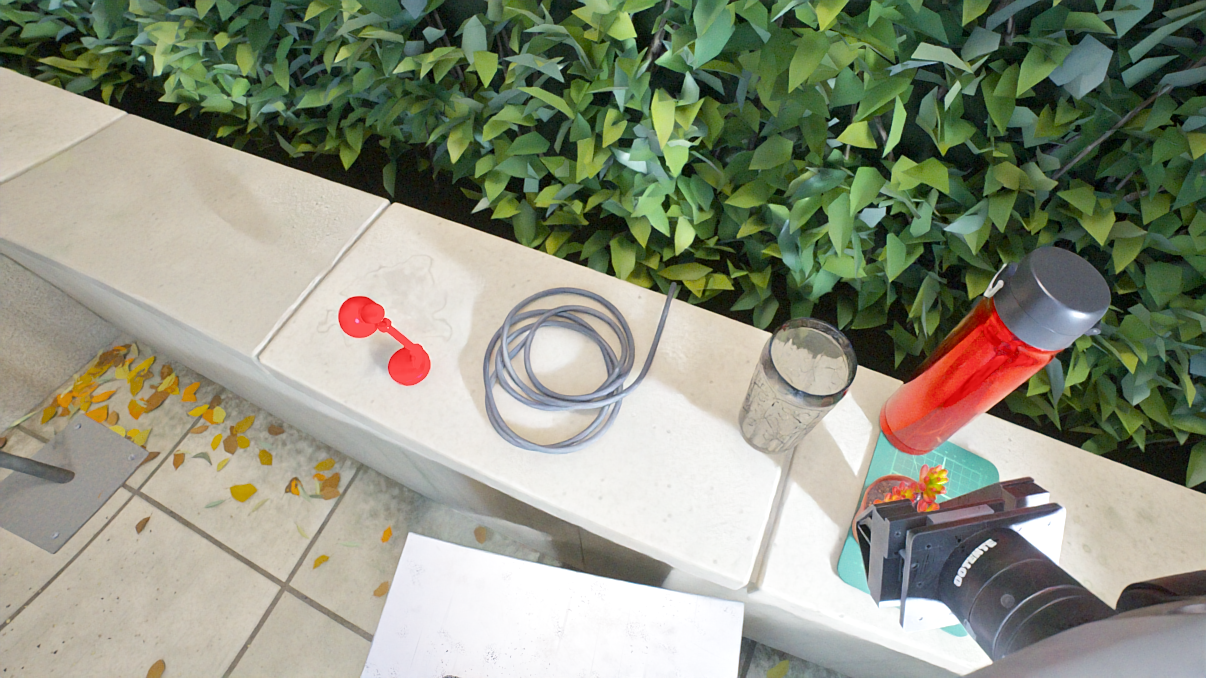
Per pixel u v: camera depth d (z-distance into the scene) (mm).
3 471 972
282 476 1004
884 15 456
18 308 967
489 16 620
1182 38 449
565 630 483
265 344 547
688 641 483
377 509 985
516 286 599
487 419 512
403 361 527
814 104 561
